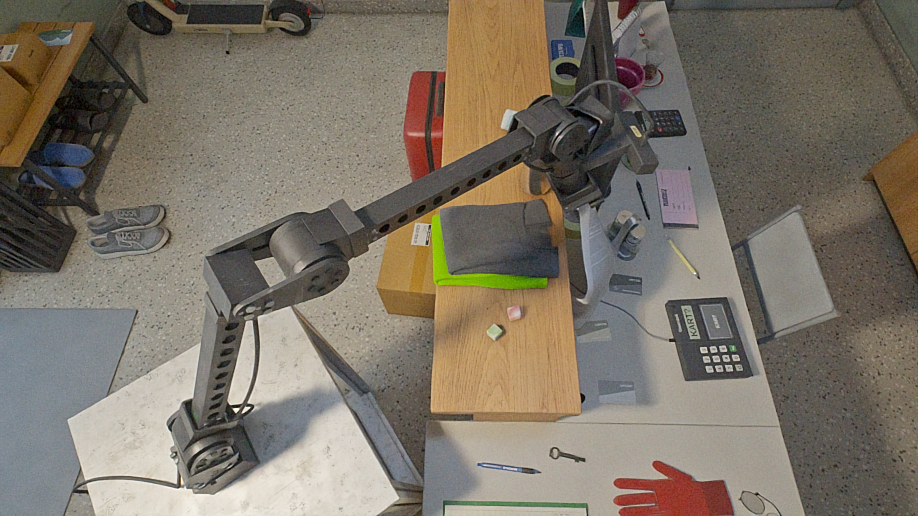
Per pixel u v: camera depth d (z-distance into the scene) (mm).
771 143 2401
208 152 2444
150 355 1963
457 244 998
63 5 2481
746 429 1086
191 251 2182
